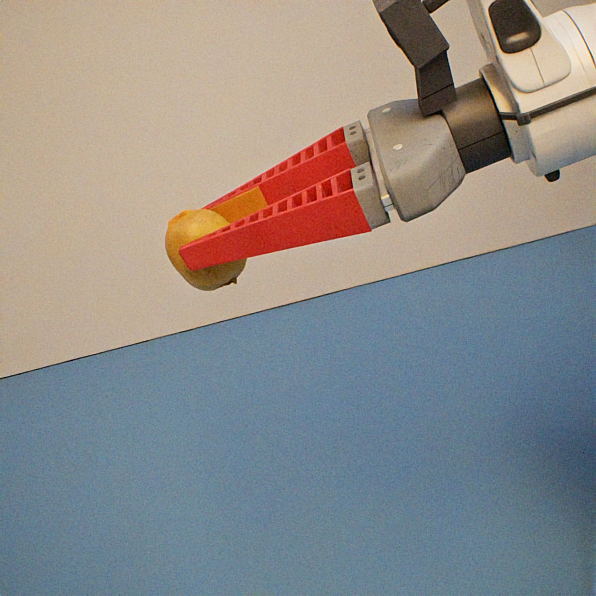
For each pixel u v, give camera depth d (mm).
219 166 1059
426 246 1201
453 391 969
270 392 1008
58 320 1088
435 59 510
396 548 781
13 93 952
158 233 1075
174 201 1063
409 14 491
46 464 942
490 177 1181
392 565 765
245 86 1024
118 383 1060
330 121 1076
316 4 1006
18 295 1058
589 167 1222
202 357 1088
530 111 495
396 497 837
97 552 820
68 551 826
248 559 791
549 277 1157
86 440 970
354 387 997
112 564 805
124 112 996
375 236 1169
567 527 779
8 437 992
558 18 507
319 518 825
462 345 1044
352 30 1032
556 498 811
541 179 1207
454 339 1057
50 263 1051
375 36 1044
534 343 1031
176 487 886
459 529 792
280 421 959
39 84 955
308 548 794
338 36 1031
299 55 1027
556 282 1144
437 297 1147
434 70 513
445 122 520
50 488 907
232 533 821
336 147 574
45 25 930
